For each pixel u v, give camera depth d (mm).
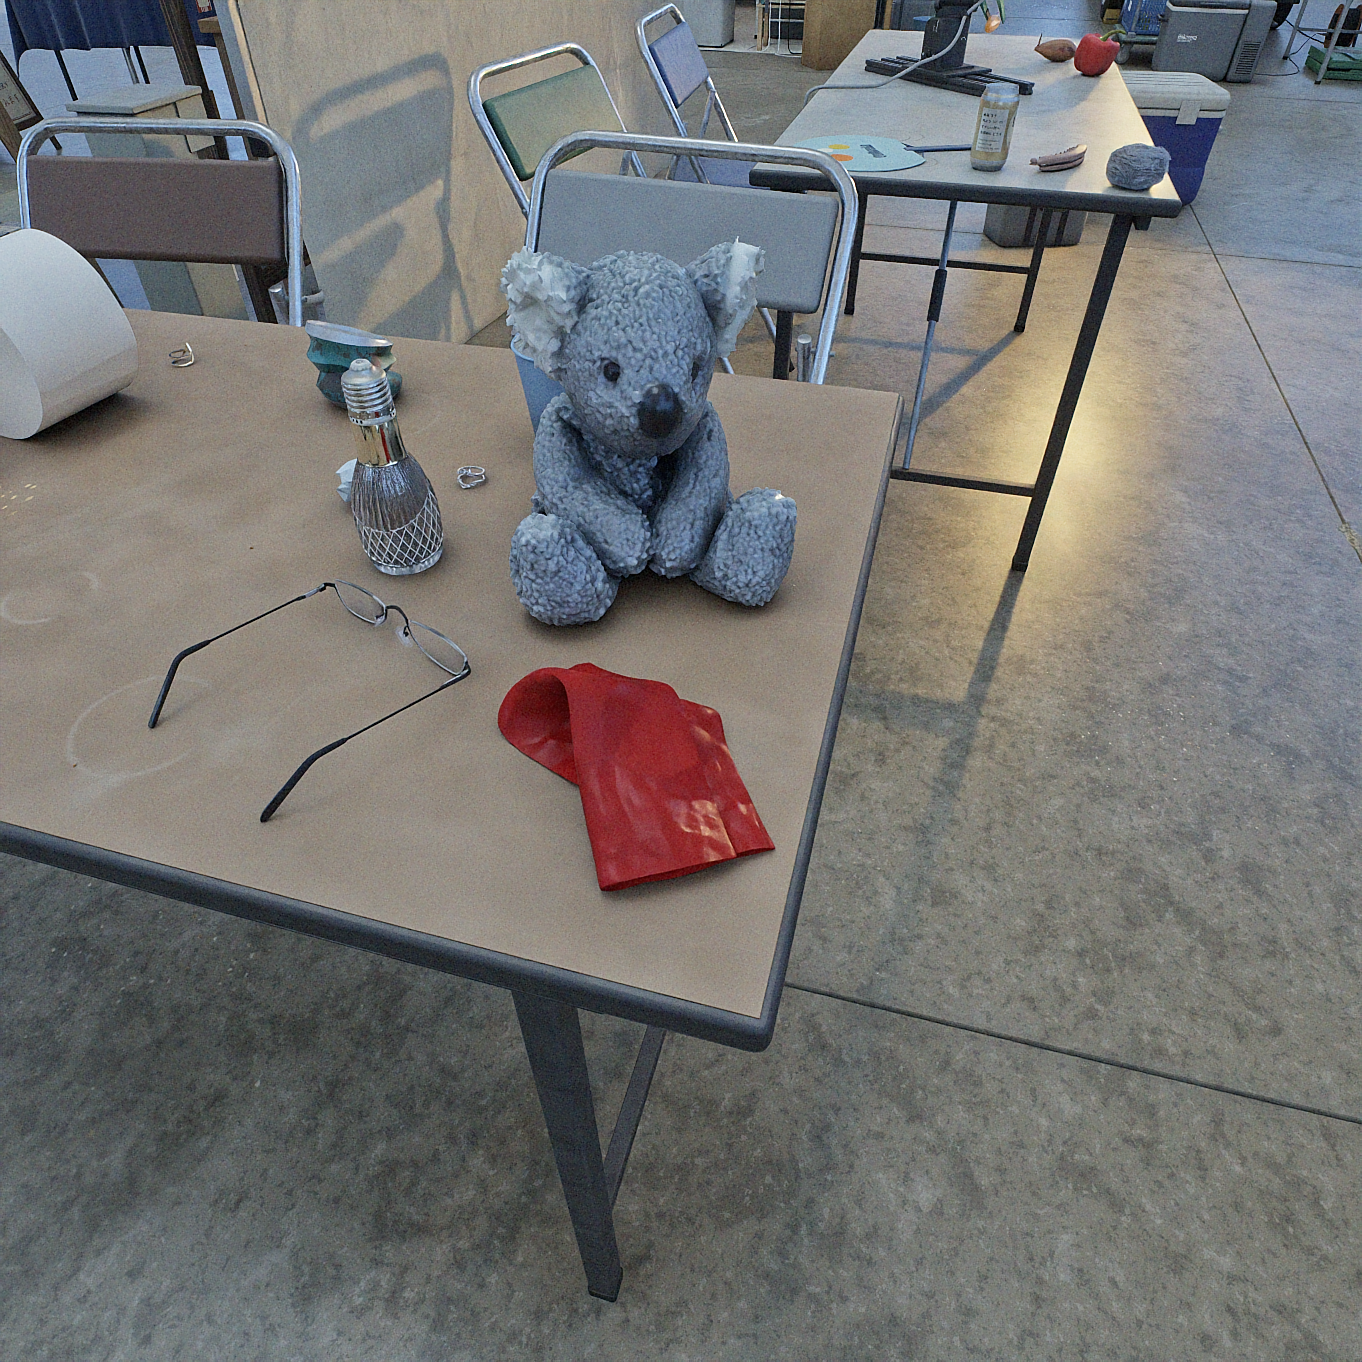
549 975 382
